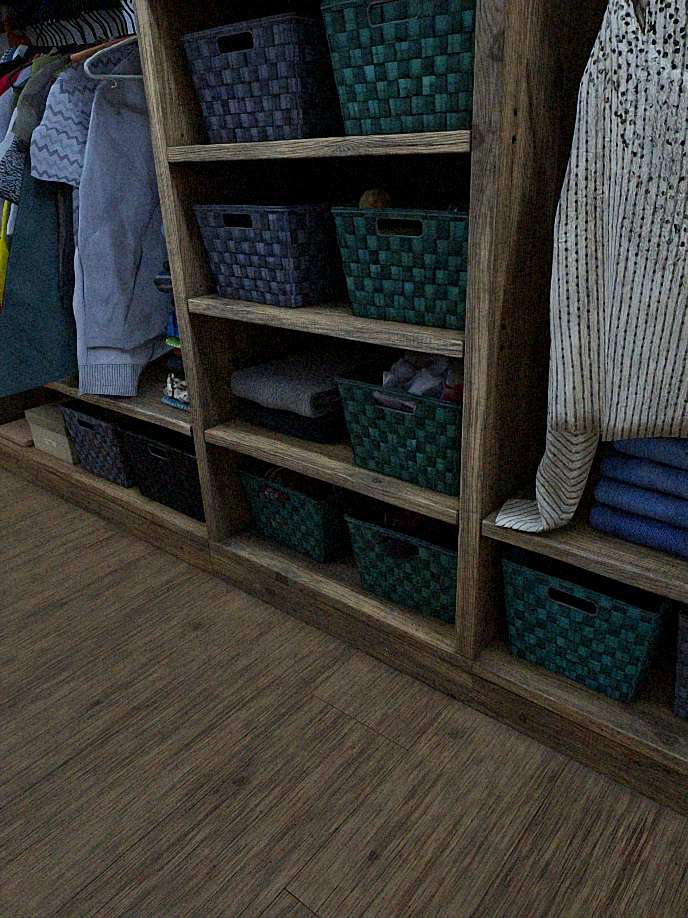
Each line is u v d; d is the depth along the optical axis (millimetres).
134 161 1566
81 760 1203
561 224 859
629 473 990
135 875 1007
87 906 968
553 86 961
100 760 1202
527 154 949
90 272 1574
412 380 1180
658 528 993
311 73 1140
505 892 963
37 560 1812
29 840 1065
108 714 1300
